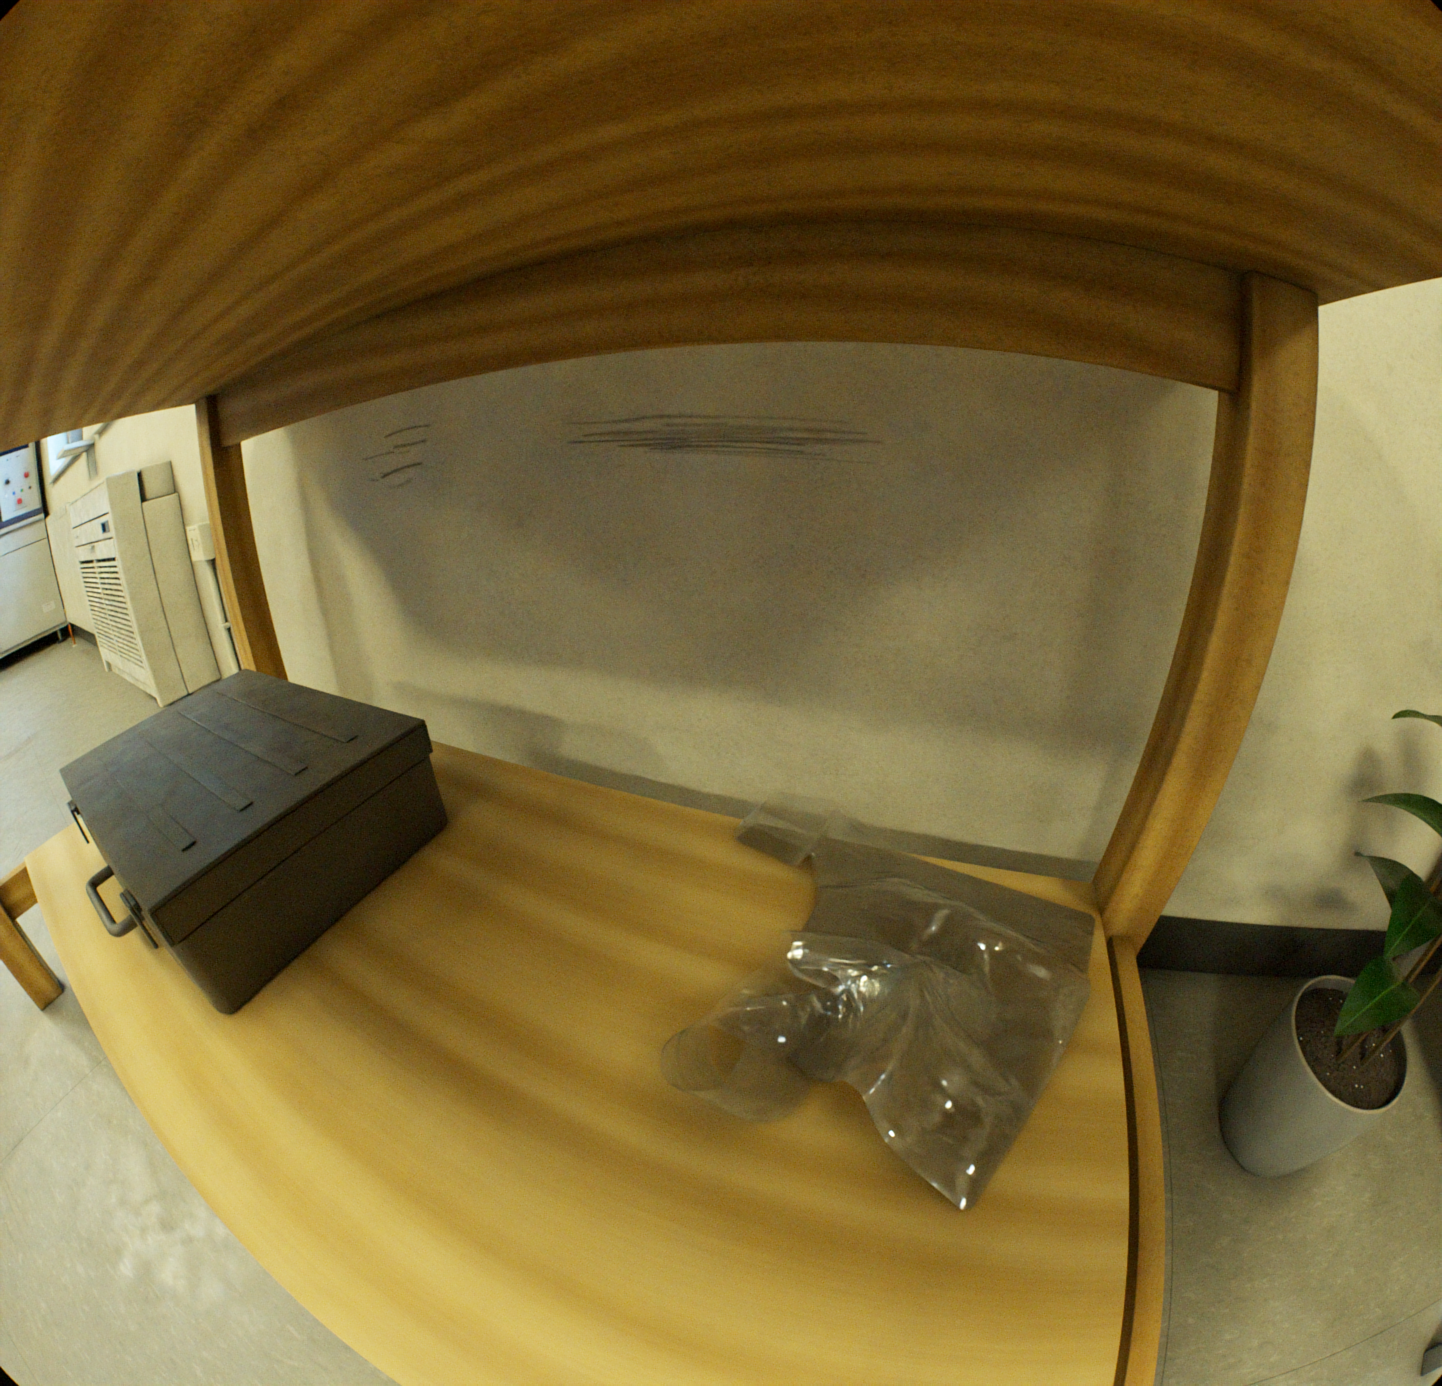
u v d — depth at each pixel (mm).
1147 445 408
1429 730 350
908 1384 146
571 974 420
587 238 354
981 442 466
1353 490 326
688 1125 309
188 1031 298
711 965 433
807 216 318
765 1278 215
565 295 410
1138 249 256
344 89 110
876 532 536
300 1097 282
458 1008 380
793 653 620
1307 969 510
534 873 526
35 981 382
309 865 411
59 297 139
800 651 616
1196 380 280
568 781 670
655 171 246
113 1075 363
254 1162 224
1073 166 182
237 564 742
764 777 700
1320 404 313
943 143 192
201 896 310
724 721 687
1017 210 255
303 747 476
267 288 298
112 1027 269
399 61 105
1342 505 338
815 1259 225
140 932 372
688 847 566
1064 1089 306
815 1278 214
